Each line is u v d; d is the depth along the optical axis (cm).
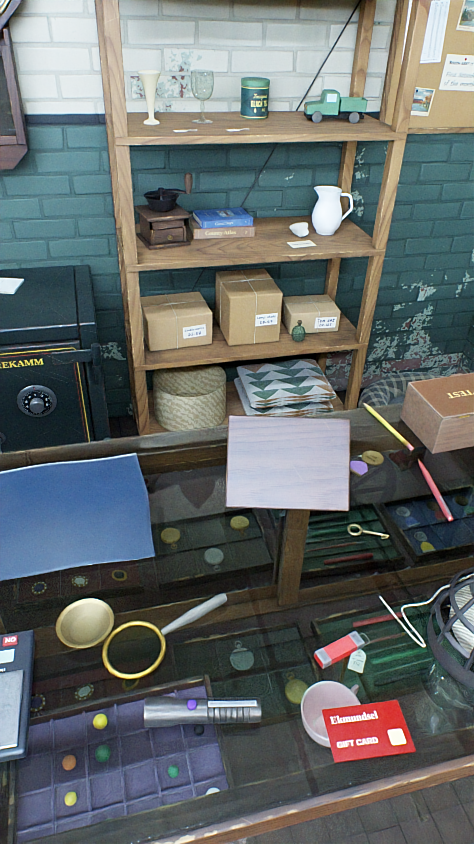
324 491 85.1
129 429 260.4
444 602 74.6
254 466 85.4
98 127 197.4
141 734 85.4
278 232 215.3
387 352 283.7
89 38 182.3
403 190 236.8
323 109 189.9
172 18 184.7
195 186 216.3
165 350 217.5
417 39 168.1
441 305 274.9
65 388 193.2
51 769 80.5
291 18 192.4
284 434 85.9
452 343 290.3
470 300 277.3
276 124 186.6
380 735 61.4
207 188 217.6
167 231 196.8
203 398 229.1
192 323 214.3
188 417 232.8
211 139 170.1
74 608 71.4
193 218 213.7
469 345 288.8
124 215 177.0
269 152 215.6
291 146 216.4
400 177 233.4
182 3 182.9
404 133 182.6
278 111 206.2
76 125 195.6
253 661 122.7
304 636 126.4
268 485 85.1
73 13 177.9
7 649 66.2
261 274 226.7
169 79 194.0
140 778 80.7
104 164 204.3
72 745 83.1
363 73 203.1
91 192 208.6
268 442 85.8
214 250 198.7
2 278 205.7
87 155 201.6
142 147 204.4
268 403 239.0
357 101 188.9
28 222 209.4
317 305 231.6
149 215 193.3
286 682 120.0
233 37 191.4
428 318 277.6
